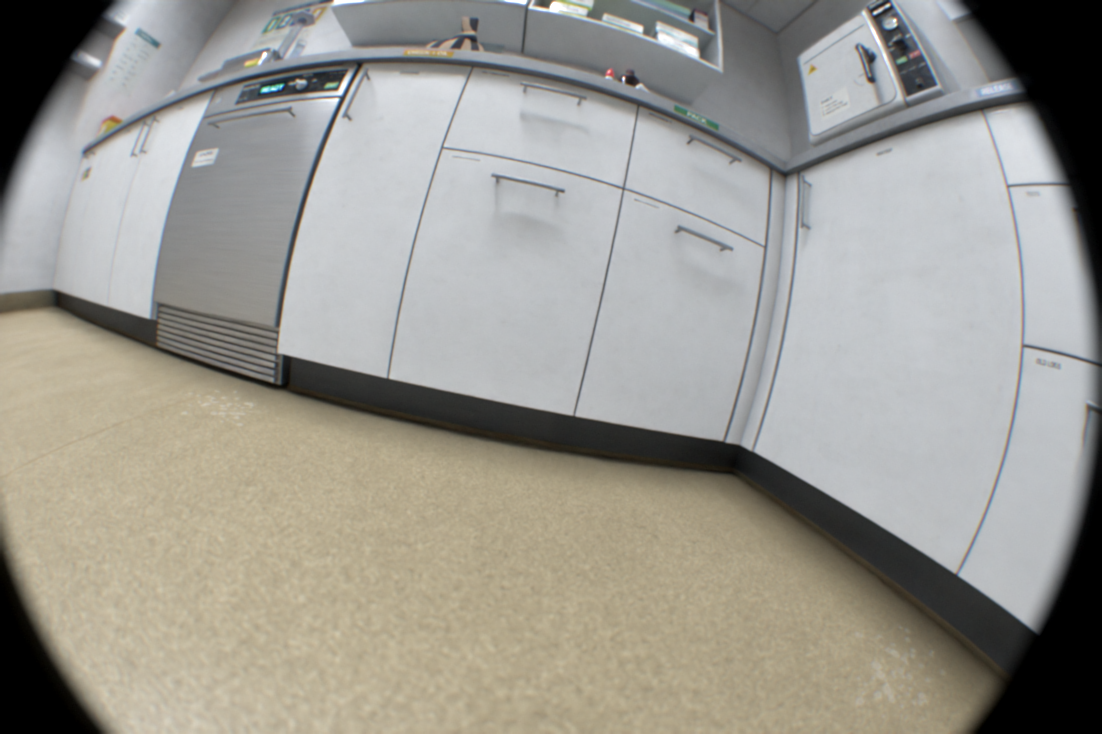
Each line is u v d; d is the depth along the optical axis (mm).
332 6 677
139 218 516
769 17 1009
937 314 294
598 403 750
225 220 584
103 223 466
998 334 165
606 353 735
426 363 702
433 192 646
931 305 307
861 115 376
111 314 599
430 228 658
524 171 657
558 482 632
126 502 176
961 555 165
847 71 363
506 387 726
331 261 645
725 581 377
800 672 196
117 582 93
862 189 445
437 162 644
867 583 332
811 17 768
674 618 304
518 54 1096
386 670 184
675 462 867
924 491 279
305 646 174
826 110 481
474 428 801
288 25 878
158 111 432
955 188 206
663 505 608
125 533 144
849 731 92
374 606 248
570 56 1074
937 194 253
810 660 209
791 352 677
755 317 766
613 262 705
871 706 106
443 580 313
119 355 476
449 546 374
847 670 173
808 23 817
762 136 1255
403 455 587
